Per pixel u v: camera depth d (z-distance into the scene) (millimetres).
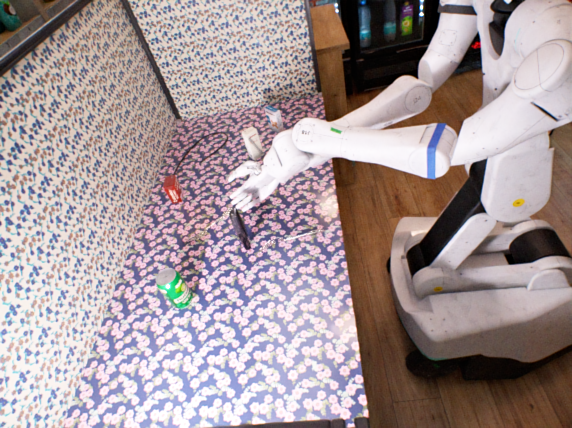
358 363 838
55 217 944
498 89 801
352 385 808
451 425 1319
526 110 608
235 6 1463
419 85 977
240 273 1085
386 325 1622
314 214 1192
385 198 2155
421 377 1448
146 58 1575
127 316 1059
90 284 1037
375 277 1801
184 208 1344
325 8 2088
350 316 921
